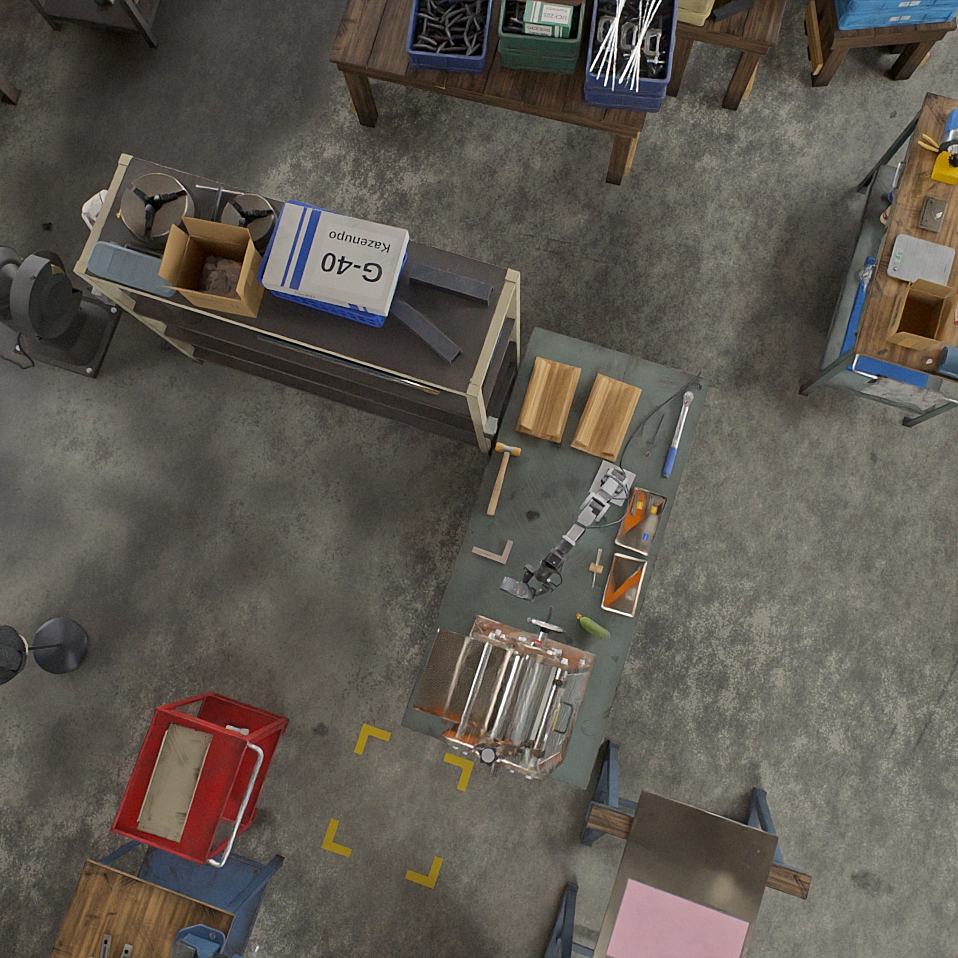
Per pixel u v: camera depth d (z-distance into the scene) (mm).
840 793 4236
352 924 4242
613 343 4625
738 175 4737
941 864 4167
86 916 3490
